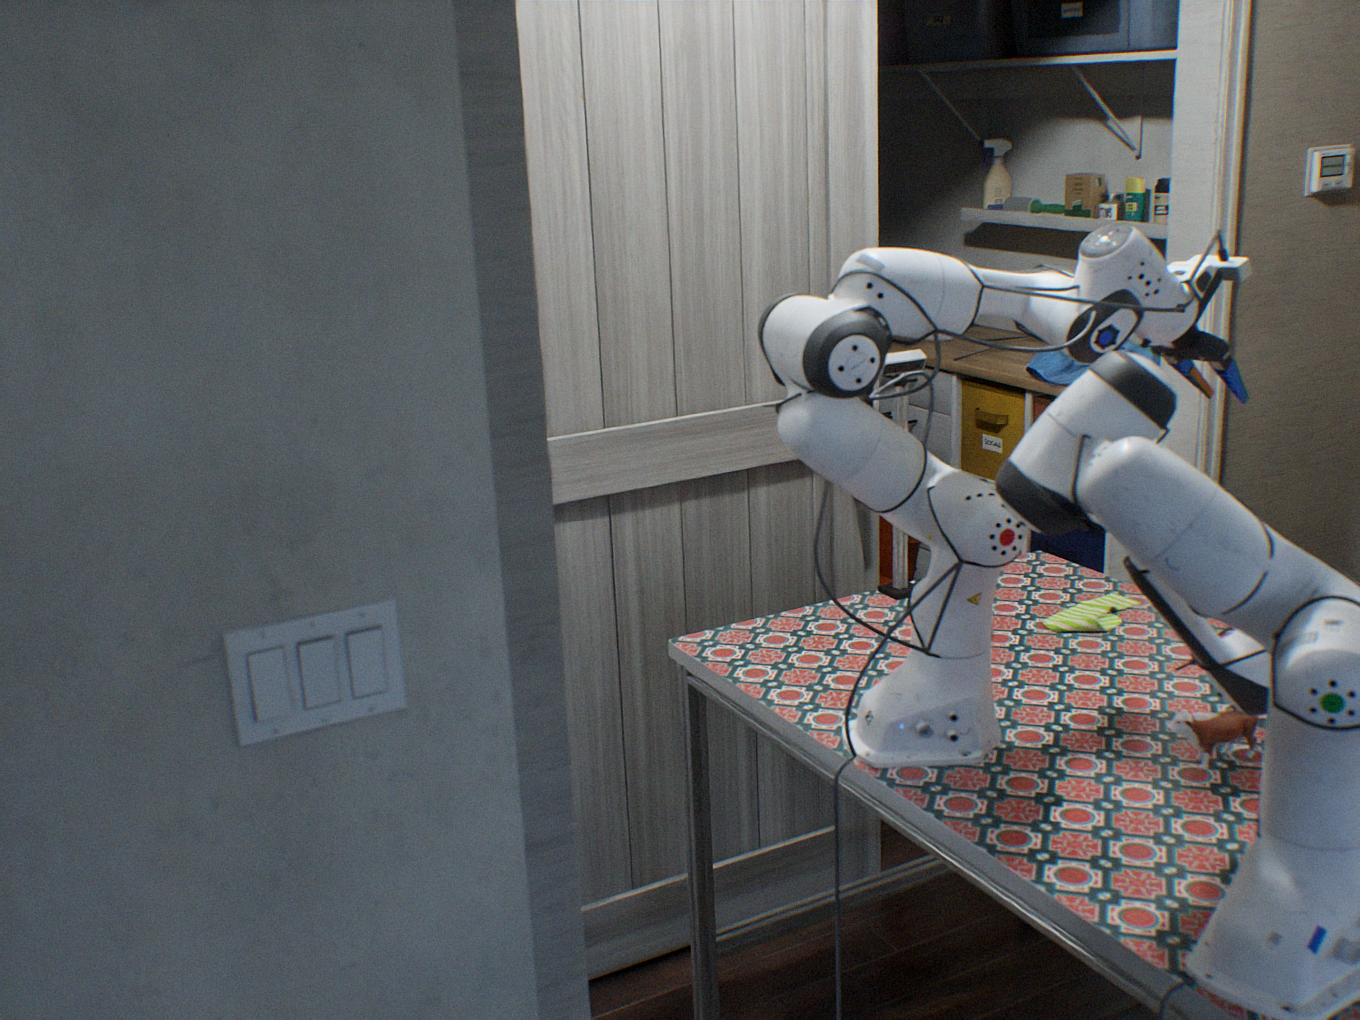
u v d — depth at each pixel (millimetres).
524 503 1404
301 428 1282
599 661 2698
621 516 2647
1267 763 1473
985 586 1918
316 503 1305
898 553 2579
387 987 1459
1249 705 1687
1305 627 1380
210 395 1238
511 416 1376
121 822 1289
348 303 1276
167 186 1182
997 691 2182
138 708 1272
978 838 1768
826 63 2614
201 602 1277
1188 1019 1499
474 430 1361
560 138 2419
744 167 2597
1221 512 1413
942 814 1829
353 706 1363
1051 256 4160
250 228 1221
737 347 2680
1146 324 1919
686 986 2829
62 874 1275
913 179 4665
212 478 1256
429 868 1450
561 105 2406
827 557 2896
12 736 1227
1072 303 1884
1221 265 1971
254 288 1234
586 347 2533
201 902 1343
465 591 1396
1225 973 1463
